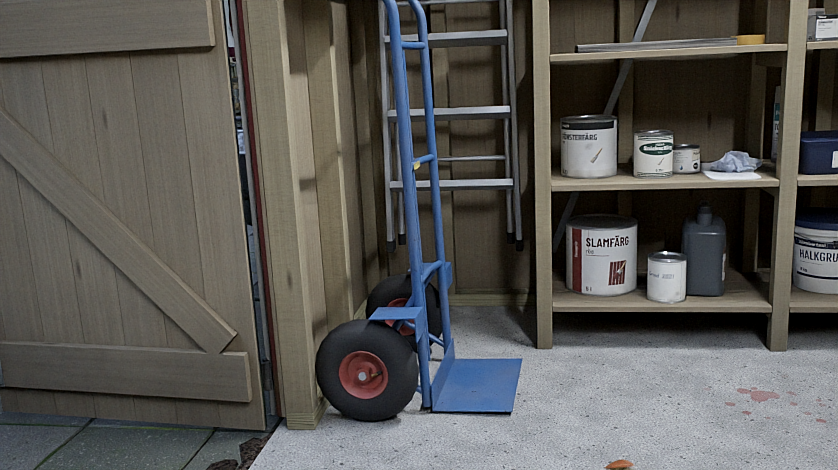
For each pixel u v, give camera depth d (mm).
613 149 2291
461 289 2800
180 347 1878
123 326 1903
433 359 2294
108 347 1908
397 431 1868
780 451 1692
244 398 1843
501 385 2059
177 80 1715
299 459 1761
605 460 1692
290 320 1835
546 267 2267
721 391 1993
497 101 2639
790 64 2040
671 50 2076
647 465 1663
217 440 1882
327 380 1893
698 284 2302
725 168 2254
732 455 1686
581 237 2346
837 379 2028
